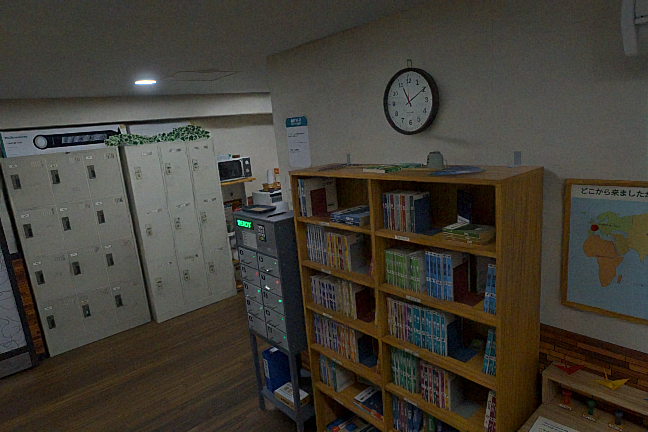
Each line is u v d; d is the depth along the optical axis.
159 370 3.327
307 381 2.755
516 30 1.416
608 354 1.398
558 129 1.380
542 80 1.387
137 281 4.114
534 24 1.369
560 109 1.363
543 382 1.488
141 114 3.994
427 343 1.663
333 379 2.213
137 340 3.868
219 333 3.858
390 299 1.772
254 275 2.409
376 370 1.936
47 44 1.742
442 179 1.387
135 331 4.057
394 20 1.784
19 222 3.455
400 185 1.769
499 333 1.347
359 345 2.030
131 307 4.103
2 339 3.384
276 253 2.174
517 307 1.403
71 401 3.022
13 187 3.386
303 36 2.067
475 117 1.595
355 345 2.017
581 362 1.472
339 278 2.027
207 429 2.605
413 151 1.851
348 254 1.921
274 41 2.120
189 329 3.994
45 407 2.978
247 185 5.285
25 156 3.419
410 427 1.822
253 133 5.262
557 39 1.327
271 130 5.430
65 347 3.760
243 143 5.185
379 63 1.894
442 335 1.594
